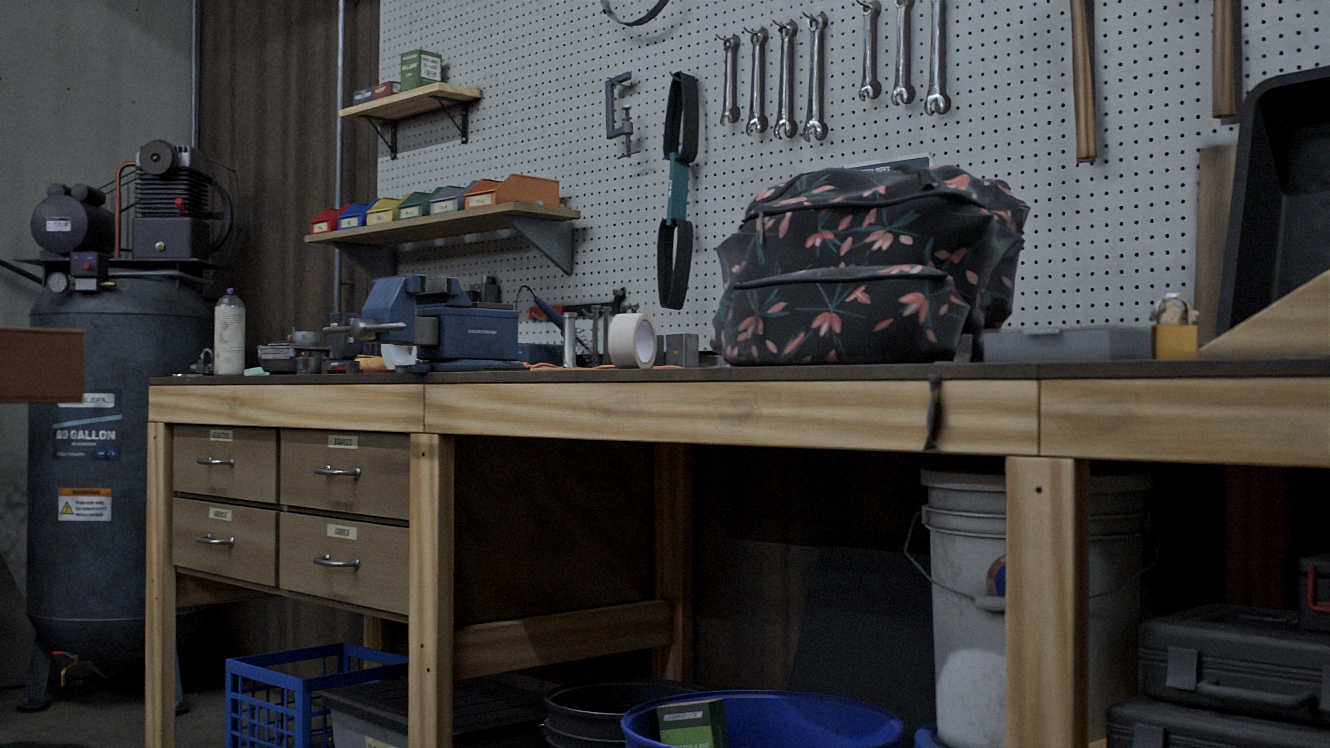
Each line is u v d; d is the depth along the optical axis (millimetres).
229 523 2978
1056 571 1517
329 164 3916
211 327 4000
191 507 3114
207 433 3062
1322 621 1475
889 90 2463
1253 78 1986
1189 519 2071
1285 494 1929
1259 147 1883
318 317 3942
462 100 3378
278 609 4081
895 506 2467
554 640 2590
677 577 2805
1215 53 1987
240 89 4324
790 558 2643
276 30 4162
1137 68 2118
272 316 4140
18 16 4126
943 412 1629
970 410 1602
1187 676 1504
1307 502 1944
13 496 4104
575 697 2534
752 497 2717
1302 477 1950
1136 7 2121
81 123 4261
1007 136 2285
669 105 2801
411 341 2353
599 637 2670
